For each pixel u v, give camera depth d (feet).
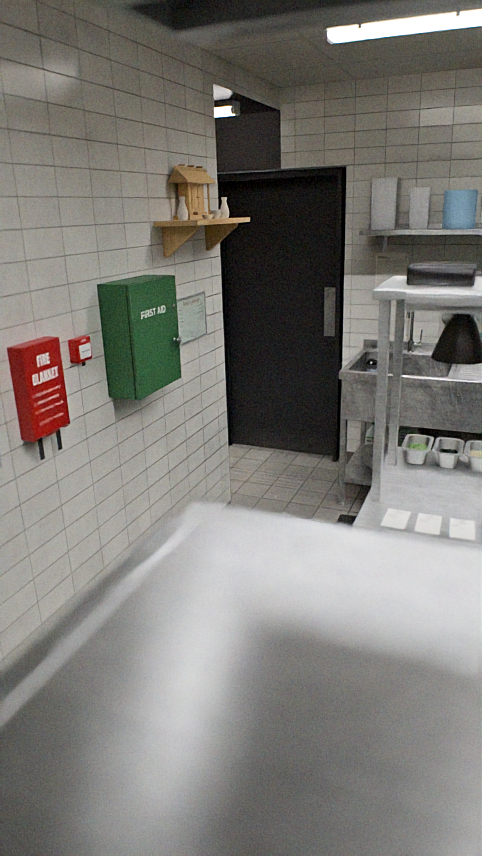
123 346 7.763
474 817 1.095
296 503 12.987
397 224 12.618
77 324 7.354
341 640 1.576
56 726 1.330
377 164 12.439
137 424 8.869
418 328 13.204
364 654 1.523
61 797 1.161
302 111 12.665
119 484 8.589
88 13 6.887
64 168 6.828
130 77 7.784
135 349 7.719
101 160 7.430
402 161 12.236
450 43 9.483
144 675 1.476
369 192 12.681
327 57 10.233
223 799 1.150
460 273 5.805
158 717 1.349
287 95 12.675
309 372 14.864
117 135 7.672
